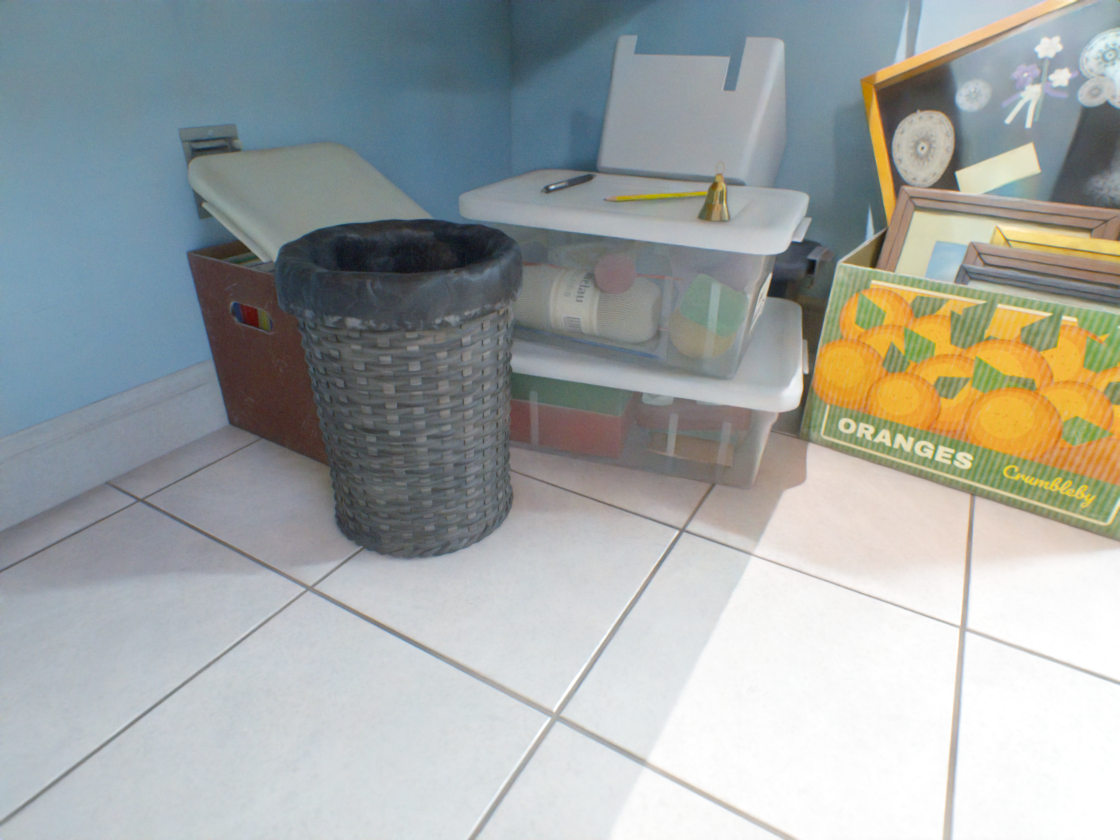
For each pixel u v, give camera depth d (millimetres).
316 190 955
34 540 790
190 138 885
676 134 965
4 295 756
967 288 821
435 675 633
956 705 619
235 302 919
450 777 545
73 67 756
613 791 538
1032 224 951
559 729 586
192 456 957
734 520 853
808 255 1151
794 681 636
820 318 1305
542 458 972
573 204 832
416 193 1282
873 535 832
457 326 658
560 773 551
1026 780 554
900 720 601
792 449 1009
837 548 809
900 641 682
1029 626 704
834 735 587
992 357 834
